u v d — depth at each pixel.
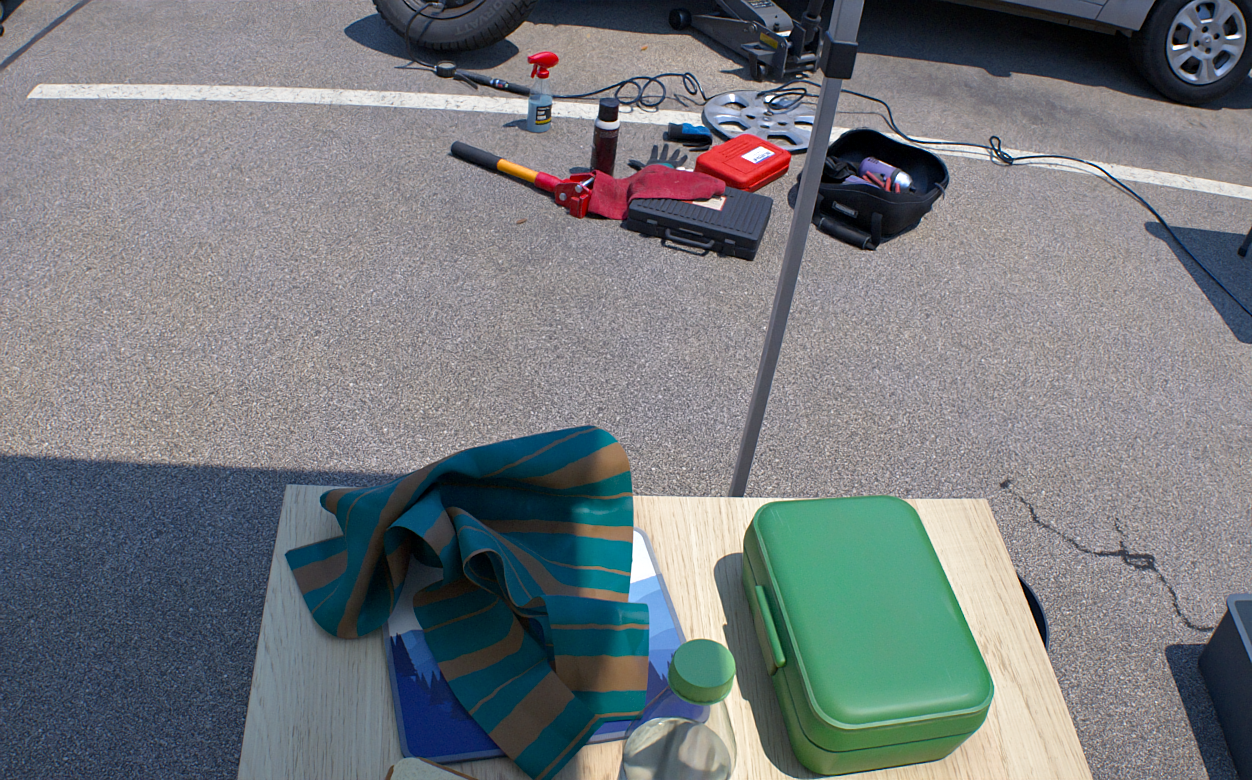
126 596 1.789
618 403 2.335
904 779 0.733
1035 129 3.706
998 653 0.829
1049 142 3.638
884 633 0.741
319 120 3.161
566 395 2.336
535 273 2.665
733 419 2.336
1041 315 2.784
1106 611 2.012
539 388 2.344
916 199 2.933
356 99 3.285
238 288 2.496
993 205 3.216
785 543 0.798
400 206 2.835
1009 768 0.745
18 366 2.199
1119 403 2.532
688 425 2.306
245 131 3.074
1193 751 1.761
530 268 2.679
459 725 0.728
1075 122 3.816
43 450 2.023
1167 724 1.807
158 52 3.458
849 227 3.002
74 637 1.704
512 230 2.800
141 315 2.381
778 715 0.768
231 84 3.303
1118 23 3.937
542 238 2.786
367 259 2.638
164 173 2.858
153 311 2.397
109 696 1.629
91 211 2.685
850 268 2.841
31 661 1.650
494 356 2.408
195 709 1.641
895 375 2.514
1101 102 4.019
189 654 1.720
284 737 0.706
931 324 2.690
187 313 2.405
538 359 2.417
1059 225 3.179
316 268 2.588
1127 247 3.137
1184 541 2.183
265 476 2.055
